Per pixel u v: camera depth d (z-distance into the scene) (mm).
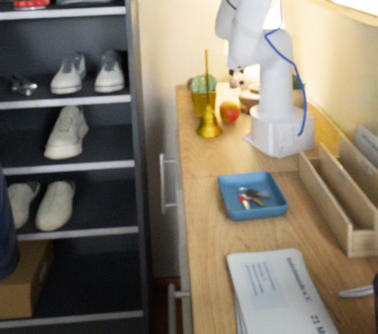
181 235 969
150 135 1664
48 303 1448
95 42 1591
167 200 1698
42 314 1404
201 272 673
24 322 1384
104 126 1615
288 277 644
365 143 877
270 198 857
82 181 1647
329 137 1121
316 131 1160
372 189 781
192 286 646
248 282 637
